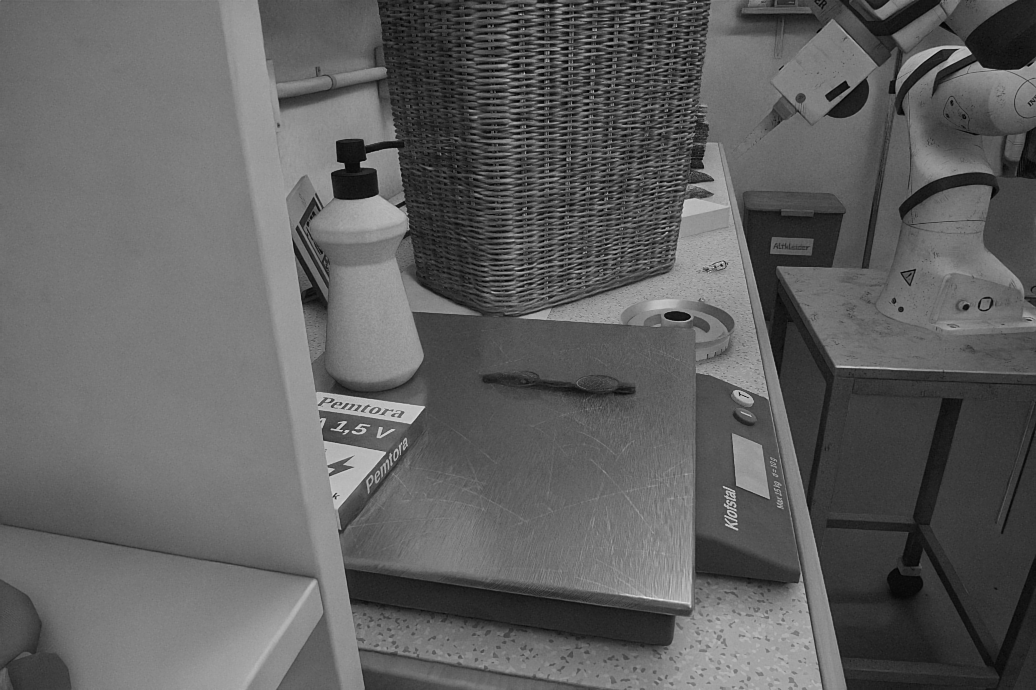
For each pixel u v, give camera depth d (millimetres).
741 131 3058
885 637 1449
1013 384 912
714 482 428
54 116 219
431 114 720
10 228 241
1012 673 1099
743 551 382
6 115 223
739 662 347
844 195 3067
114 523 290
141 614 257
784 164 3072
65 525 298
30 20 208
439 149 729
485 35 630
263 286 227
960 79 908
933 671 1127
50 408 272
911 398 2366
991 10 674
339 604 292
